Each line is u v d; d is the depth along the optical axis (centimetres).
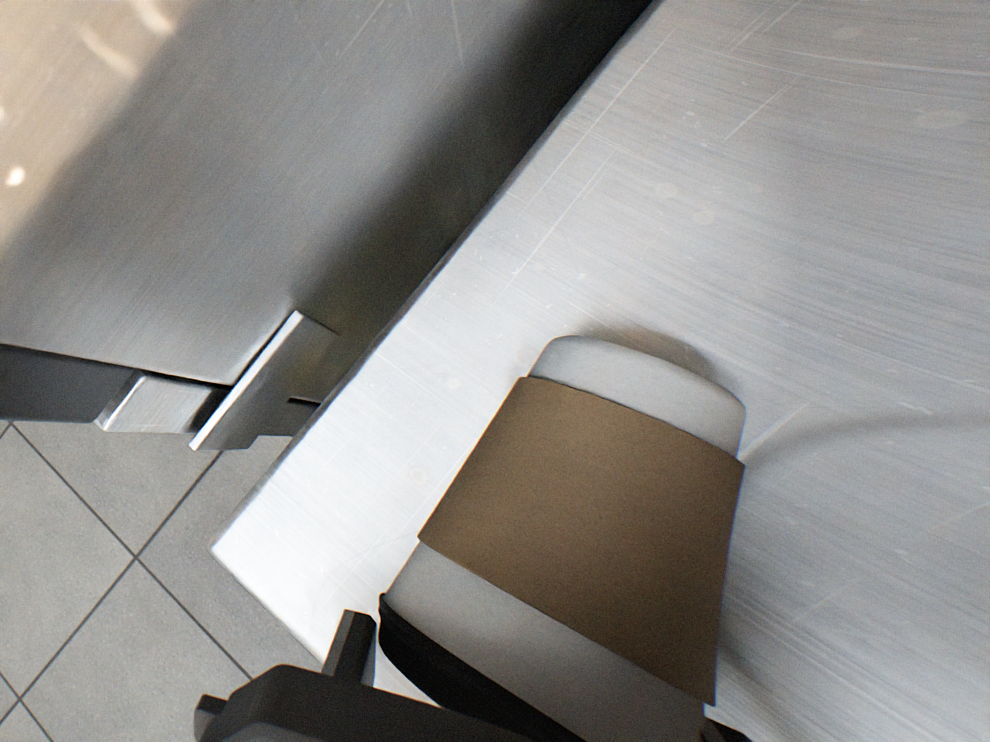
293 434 38.9
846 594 22.1
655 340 24.5
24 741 121.0
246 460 115.3
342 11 16.2
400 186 26.0
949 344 22.4
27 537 129.0
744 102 25.0
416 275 35.7
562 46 29.7
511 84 28.0
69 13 10.9
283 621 27.7
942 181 23.1
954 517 21.8
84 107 12.3
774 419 23.0
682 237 24.8
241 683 108.4
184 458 119.7
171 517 118.5
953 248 22.8
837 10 24.8
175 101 13.9
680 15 26.3
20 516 130.5
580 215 26.3
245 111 15.9
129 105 13.1
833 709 21.9
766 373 23.3
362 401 28.2
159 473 121.0
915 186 23.2
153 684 114.0
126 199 14.8
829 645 22.1
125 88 12.7
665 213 25.2
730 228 24.4
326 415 28.6
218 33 13.6
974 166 23.1
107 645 118.5
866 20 24.5
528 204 27.1
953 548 21.8
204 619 112.8
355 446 27.9
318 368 33.4
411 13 18.6
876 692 21.8
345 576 27.1
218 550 29.3
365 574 26.8
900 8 24.4
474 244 27.6
